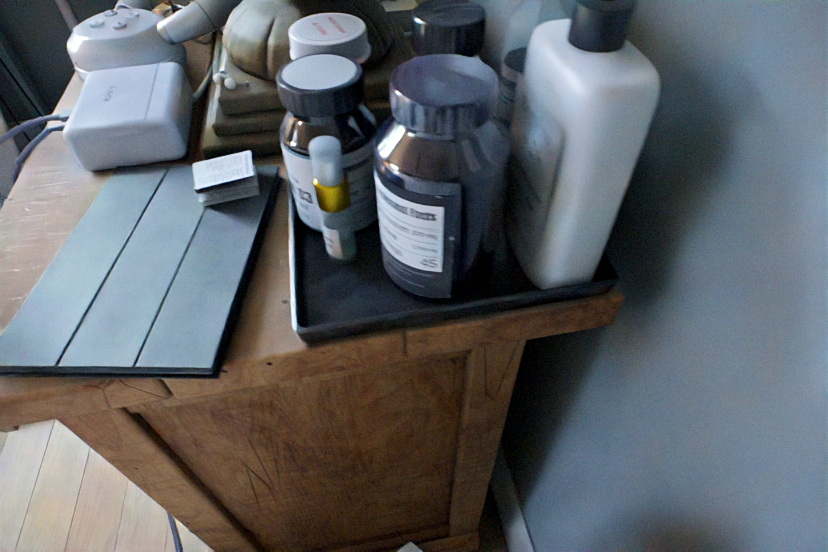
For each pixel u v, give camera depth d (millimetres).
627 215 360
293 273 317
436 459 576
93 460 954
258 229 351
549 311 316
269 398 414
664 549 379
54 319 300
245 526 617
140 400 302
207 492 516
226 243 341
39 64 1441
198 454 461
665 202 315
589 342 453
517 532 779
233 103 407
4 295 329
